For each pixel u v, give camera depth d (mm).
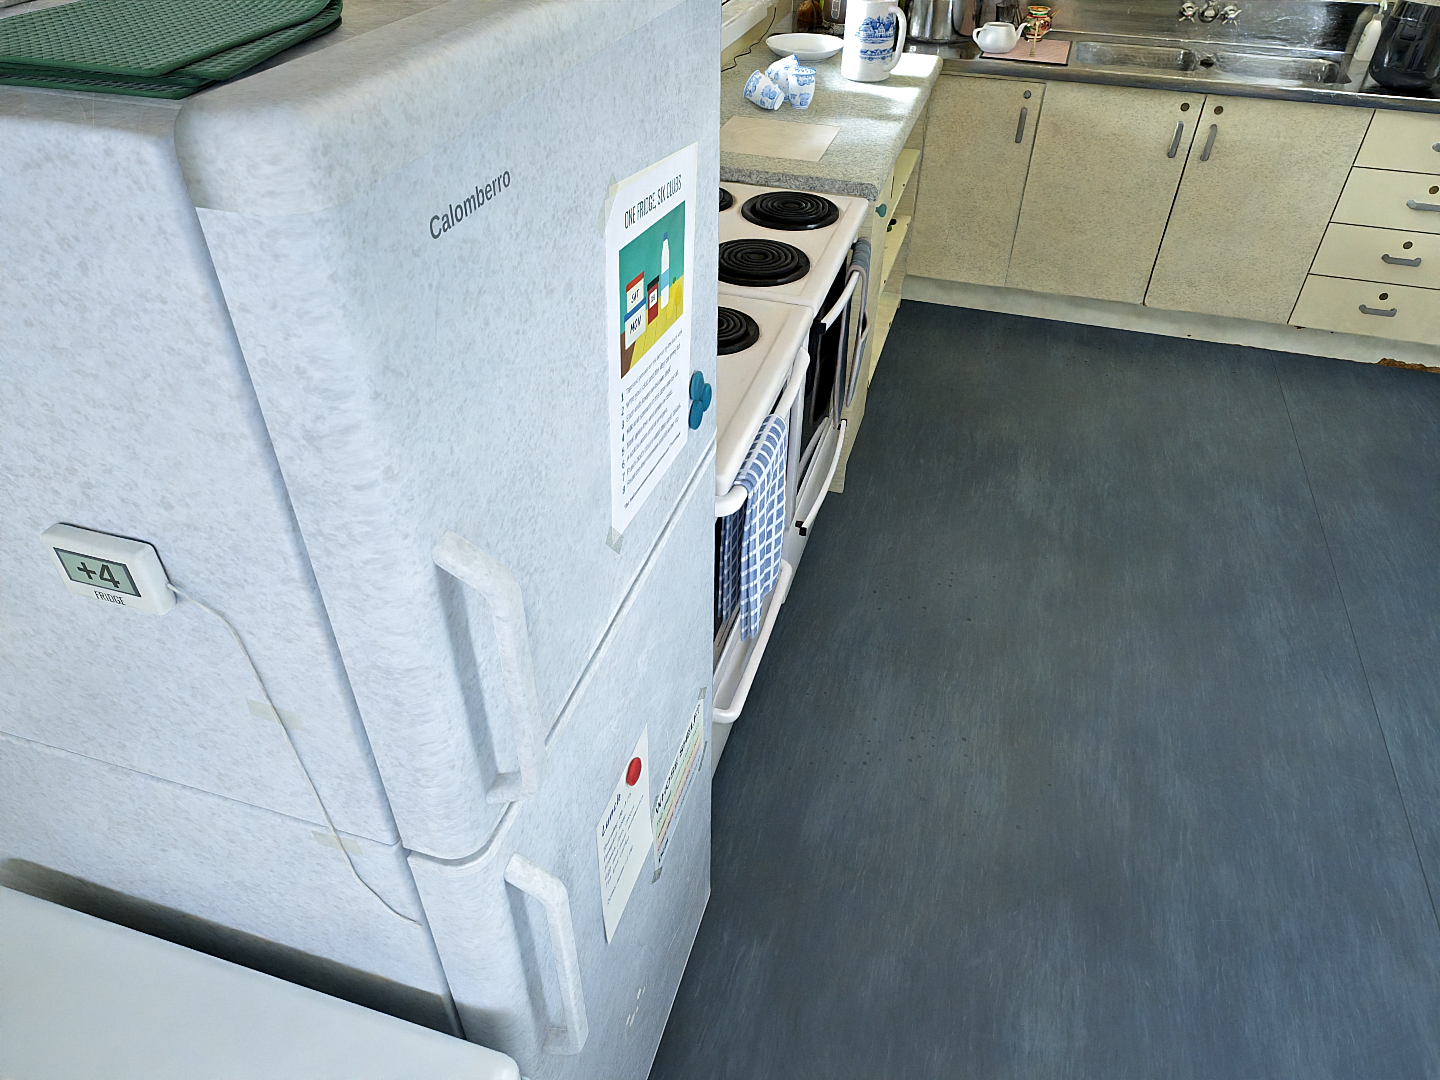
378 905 784
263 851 785
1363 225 3233
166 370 482
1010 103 3309
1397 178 3117
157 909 932
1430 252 3215
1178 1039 1655
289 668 612
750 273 1927
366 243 444
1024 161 3406
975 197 3526
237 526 540
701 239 941
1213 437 3127
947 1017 1678
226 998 837
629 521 891
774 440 1605
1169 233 3411
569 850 909
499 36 526
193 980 849
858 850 1931
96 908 980
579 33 606
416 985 861
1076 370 3455
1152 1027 1670
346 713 626
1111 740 2156
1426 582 2588
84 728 745
